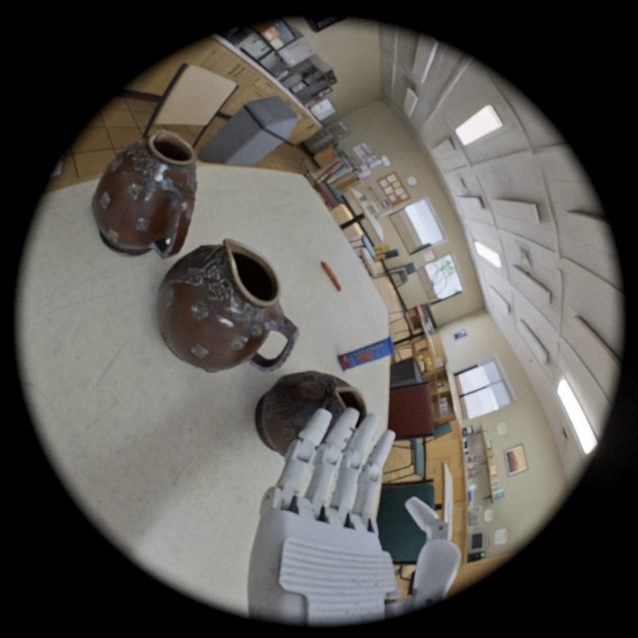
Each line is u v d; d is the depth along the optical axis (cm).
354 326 58.4
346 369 43.2
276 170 56.1
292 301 38.3
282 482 9.7
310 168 349.5
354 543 7.1
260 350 27.8
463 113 158.7
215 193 29.8
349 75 240.4
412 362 268.6
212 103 45.0
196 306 12.8
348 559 5.7
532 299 256.4
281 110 105.2
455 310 694.6
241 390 22.9
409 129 402.5
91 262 11.5
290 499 9.0
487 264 447.2
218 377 21.0
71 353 8.6
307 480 24.4
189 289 12.9
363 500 11.1
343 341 49.4
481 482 252.7
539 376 278.4
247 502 16.3
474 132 164.0
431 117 251.1
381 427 50.3
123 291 14.4
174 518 9.8
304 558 5.1
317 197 80.1
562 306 162.5
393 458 232.9
